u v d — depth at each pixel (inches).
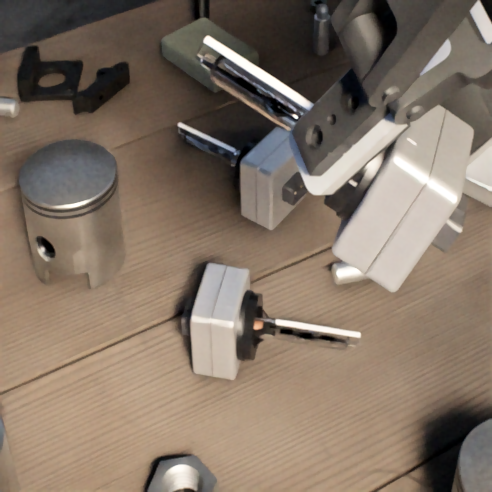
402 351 22.74
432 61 25.61
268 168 24.49
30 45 31.39
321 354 22.71
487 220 25.67
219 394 21.97
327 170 12.13
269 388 22.07
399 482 20.36
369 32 10.46
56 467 20.67
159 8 32.73
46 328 23.30
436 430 21.23
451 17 9.61
